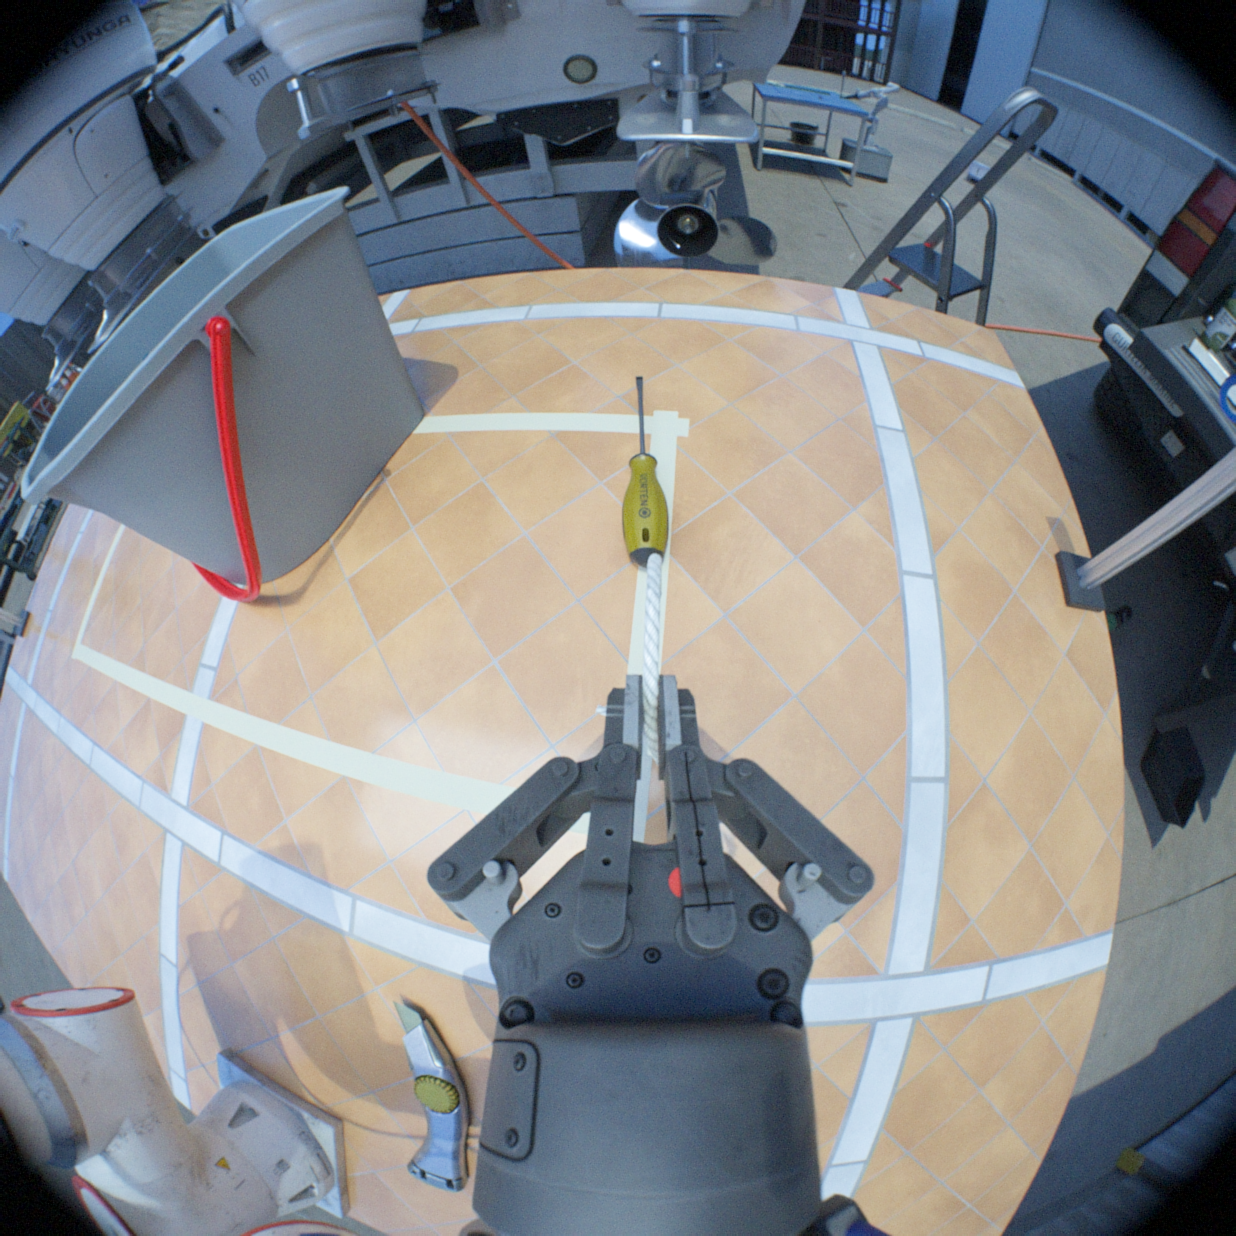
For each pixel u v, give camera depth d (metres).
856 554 0.360
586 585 0.370
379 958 0.275
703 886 0.102
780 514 0.379
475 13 0.502
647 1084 0.052
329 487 0.382
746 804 0.131
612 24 0.599
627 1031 0.062
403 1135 0.210
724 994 0.084
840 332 0.466
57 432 0.206
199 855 0.308
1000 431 0.400
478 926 0.104
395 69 0.484
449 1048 0.246
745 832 0.139
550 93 0.861
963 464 0.386
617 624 0.356
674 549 0.375
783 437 0.409
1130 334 0.654
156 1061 0.130
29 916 0.258
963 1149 0.154
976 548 0.352
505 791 0.318
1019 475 0.377
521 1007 0.082
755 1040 0.060
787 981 0.084
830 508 0.377
